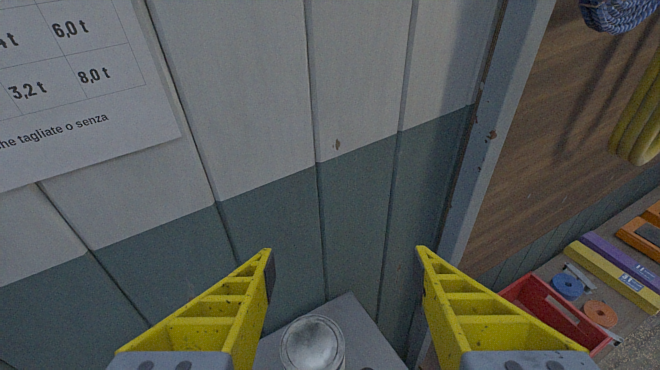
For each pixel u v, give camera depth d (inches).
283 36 13.67
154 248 16.38
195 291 19.52
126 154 13.20
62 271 14.64
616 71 28.75
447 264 6.00
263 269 6.13
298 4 13.25
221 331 4.85
